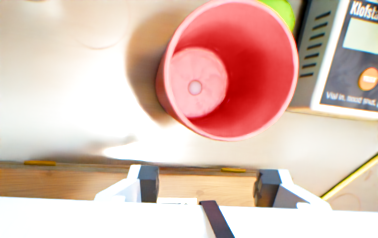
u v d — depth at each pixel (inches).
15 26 10.90
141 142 13.46
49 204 5.14
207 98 13.08
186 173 12.73
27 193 11.34
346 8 11.10
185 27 8.83
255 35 10.30
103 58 11.89
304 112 13.85
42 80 11.72
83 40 11.52
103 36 11.61
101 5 11.22
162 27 11.93
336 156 15.98
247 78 11.97
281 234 4.49
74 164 12.90
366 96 12.62
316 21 12.12
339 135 15.53
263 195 6.29
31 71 11.53
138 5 11.48
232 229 4.59
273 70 10.71
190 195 12.85
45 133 12.46
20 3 10.68
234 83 12.70
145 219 4.80
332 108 12.51
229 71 12.70
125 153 13.49
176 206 5.06
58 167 11.89
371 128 15.79
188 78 12.58
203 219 4.77
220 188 13.03
